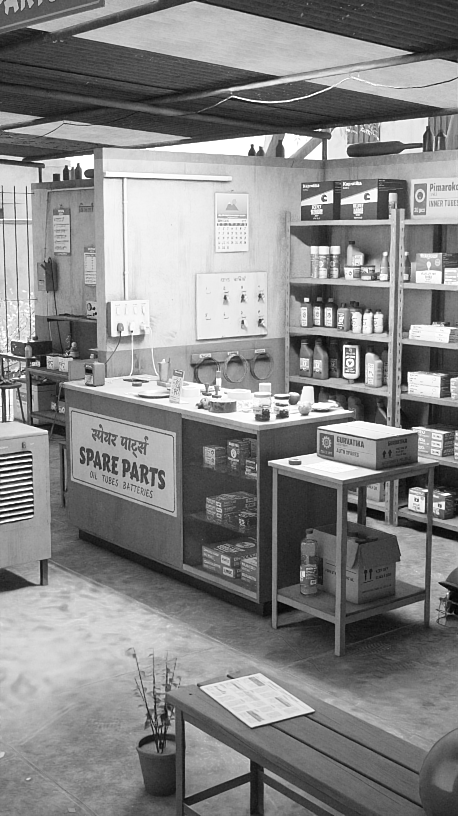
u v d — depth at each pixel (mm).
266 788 3378
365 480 4405
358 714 3906
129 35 4667
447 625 4784
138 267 6289
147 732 3761
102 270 6173
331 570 4668
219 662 4376
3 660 4399
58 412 9543
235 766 3519
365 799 2444
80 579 5442
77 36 4697
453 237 6300
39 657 4430
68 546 6007
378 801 2435
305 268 7097
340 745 2703
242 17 4218
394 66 5064
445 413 6481
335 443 4655
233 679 3091
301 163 6963
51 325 10180
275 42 4690
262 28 4388
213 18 4292
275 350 7023
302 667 4324
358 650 4499
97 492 5855
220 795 3337
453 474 6479
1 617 4893
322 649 4511
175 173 6368
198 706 2928
